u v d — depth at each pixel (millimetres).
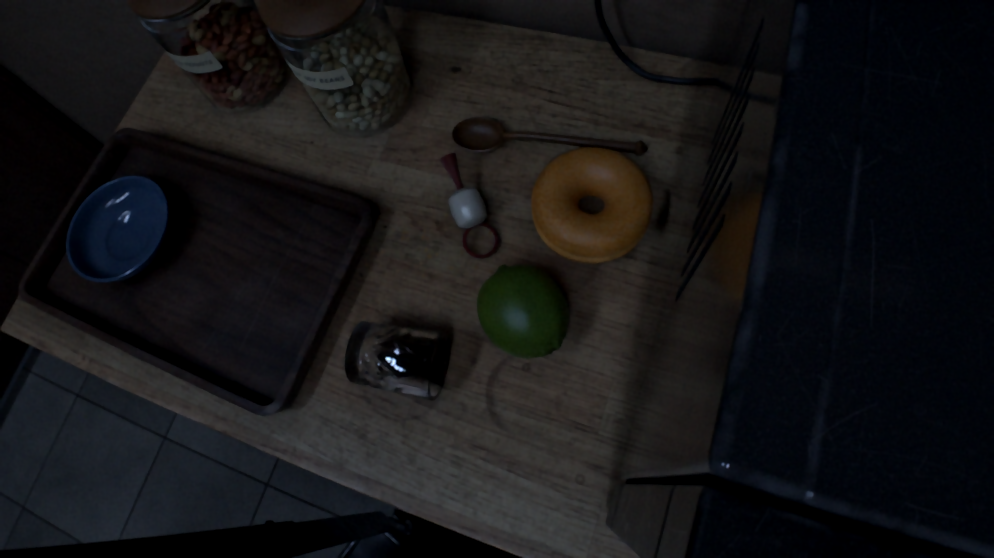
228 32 515
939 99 173
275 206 509
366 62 499
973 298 150
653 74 502
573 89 516
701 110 490
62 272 517
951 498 133
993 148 164
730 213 225
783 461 143
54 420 1404
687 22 486
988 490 132
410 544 1023
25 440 1395
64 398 1422
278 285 479
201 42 515
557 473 400
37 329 505
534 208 441
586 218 425
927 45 181
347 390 444
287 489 1262
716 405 157
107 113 1234
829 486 139
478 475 407
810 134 175
